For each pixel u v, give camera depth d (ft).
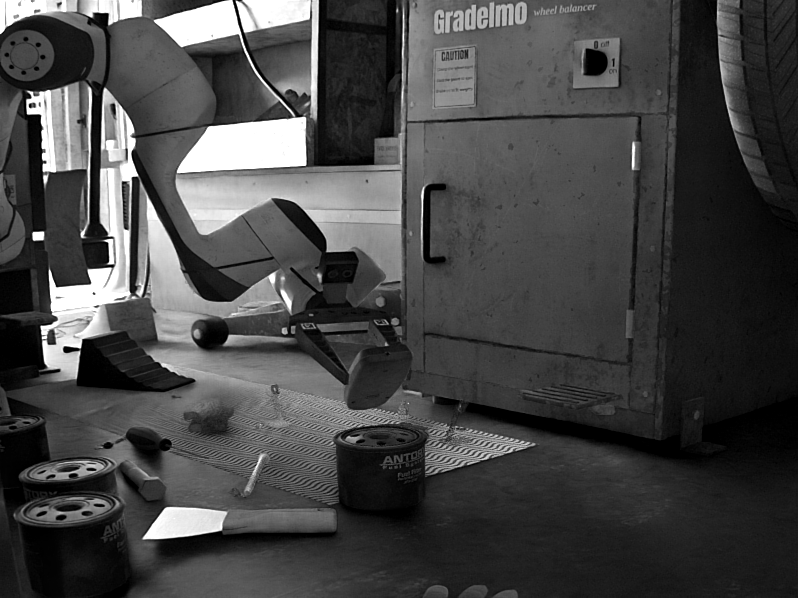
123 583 2.896
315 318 4.004
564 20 4.077
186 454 4.316
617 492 3.922
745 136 3.524
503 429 4.829
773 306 4.897
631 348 4.363
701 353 4.473
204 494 3.799
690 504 3.797
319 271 4.016
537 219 4.455
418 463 3.630
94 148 6.209
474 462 4.265
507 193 4.519
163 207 3.952
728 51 3.322
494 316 4.767
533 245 4.510
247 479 3.995
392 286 6.820
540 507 3.732
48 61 3.397
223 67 8.843
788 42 3.161
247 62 8.607
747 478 4.135
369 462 3.532
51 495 2.933
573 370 4.580
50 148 10.164
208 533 3.390
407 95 4.755
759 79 3.305
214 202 8.230
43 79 3.442
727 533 3.498
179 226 4.008
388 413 5.087
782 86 3.270
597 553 3.297
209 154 7.820
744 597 2.968
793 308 5.071
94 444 4.479
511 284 4.650
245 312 7.035
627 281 4.254
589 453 4.450
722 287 4.479
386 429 3.778
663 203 4.053
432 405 5.292
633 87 3.975
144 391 5.572
